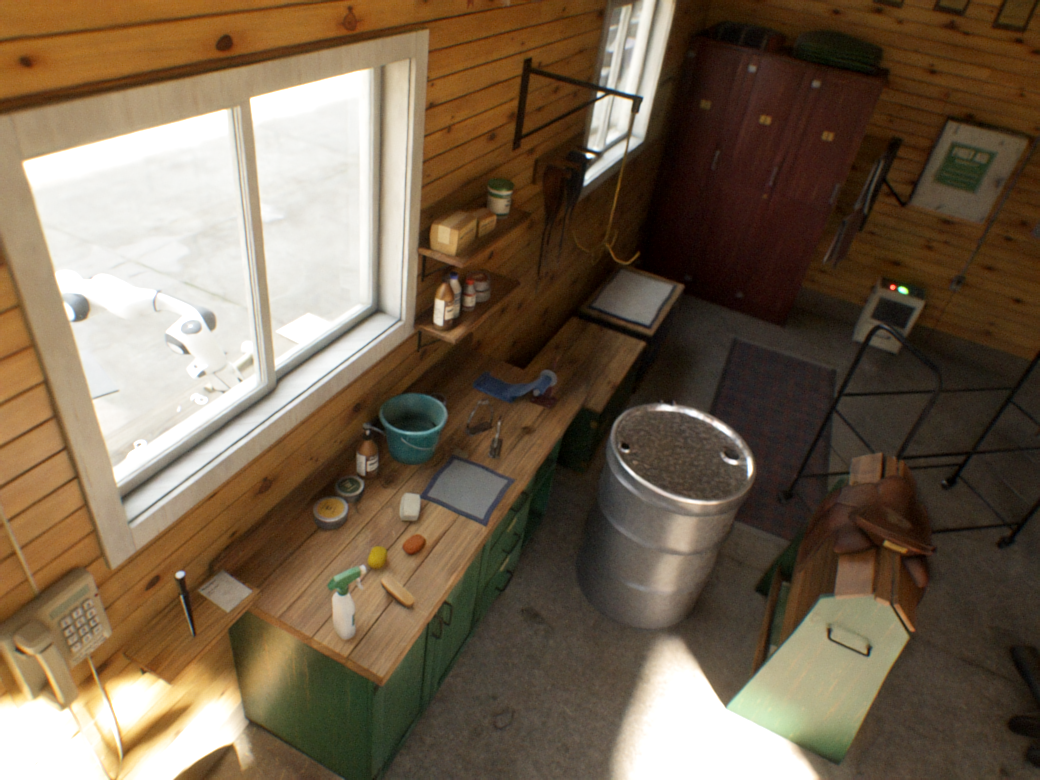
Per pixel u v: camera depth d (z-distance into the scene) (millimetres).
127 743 2063
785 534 3933
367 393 2618
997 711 3218
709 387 5000
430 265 2705
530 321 4110
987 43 4733
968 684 3312
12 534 1430
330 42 1773
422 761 2698
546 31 2890
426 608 2183
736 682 3153
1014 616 3687
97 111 1270
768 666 2800
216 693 2417
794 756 2915
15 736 1659
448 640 2718
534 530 3562
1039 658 3361
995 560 4001
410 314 2662
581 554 3464
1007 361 5662
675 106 5318
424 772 2667
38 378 1376
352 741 2334
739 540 3851
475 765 2713
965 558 3980
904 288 5544
